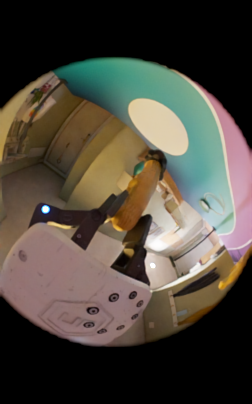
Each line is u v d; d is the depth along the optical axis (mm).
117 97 198
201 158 189
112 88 138
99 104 333
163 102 109
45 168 1690
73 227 65
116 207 71
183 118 116
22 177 997
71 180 1349
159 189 1113
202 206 414
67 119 1183
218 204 221
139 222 95
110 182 1148
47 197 1278
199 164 225
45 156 1600
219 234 285
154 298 734
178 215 1204
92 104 1081
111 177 1111
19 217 676
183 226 1394
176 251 2776
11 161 634
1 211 390
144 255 68
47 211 50
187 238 2377
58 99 505
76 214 60
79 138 1560
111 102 261
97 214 64
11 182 745
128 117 346
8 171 685
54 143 1503
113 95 190
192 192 479
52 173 1796
